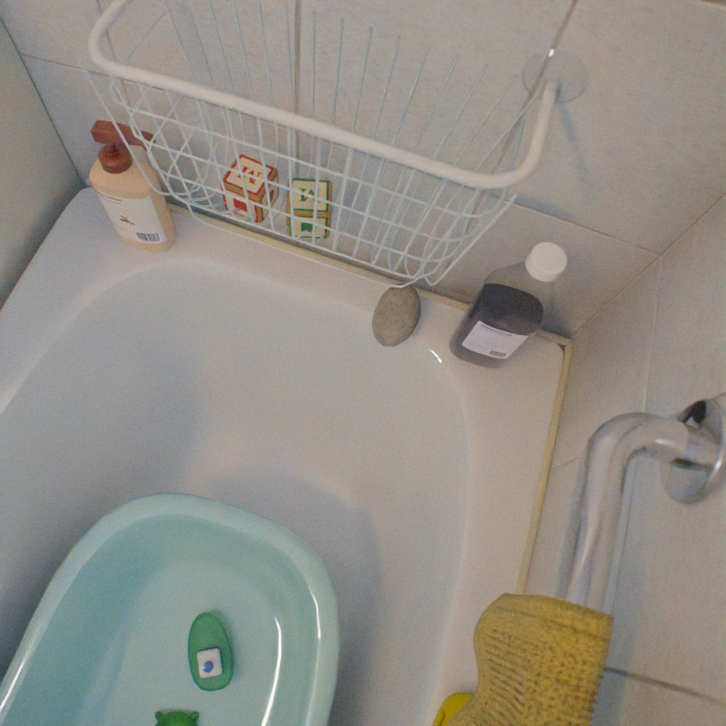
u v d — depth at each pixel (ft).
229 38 1.601
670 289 1.707
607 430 1.248
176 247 2.412
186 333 2.857
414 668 2.171
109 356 2.606
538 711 1.011
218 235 2.453
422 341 2.379
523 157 1.666
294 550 2.627
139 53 1.754
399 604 2.683
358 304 2.401
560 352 2.409
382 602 2.937
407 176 1.901
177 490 3.336
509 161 1.698
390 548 3.048
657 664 1.140
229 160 2.132
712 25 1.127
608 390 1.919
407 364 2.517
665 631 1.160
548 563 1.912
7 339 2.191
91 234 2.396
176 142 2.132
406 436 2.908
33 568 2.658
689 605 1.116
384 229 2.211
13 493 2.333
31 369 2.176
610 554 1.140
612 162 1.569
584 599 1.095
